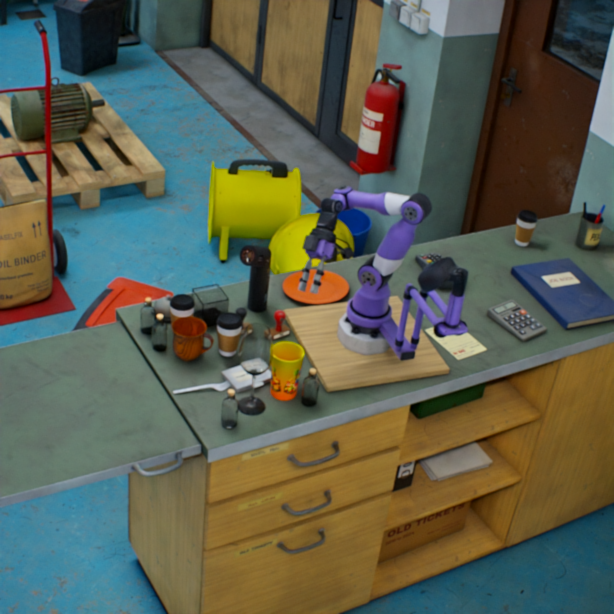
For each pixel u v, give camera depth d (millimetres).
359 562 3055
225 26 6887
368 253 5103
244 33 6663
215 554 2703
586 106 4044
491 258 3317
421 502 3172
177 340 2676
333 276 3105
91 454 2409
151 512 3029
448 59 4312
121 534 3459
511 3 4253
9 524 3428
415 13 4308
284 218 4793
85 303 4527
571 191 4227
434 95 4381
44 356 2687
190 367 2702
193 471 2623
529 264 3263
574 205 3761
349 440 2720
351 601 3153
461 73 4388
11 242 4256
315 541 2888
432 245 3343
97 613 3170
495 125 4569
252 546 2760
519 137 4444
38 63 6680
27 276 4354
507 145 4526
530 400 3201
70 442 2433
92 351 2727
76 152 5369
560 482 3399
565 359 3025
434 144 4531
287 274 3112
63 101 5377
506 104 4463
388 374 2738
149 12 6981
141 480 3050
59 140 5427
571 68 4087
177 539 2863
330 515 2858
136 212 5211
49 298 4516
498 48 4392
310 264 2658
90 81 6503
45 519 3470
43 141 5488
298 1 5981
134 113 6165
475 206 4785
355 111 5694
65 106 5380
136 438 2473
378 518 2979
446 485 3245
